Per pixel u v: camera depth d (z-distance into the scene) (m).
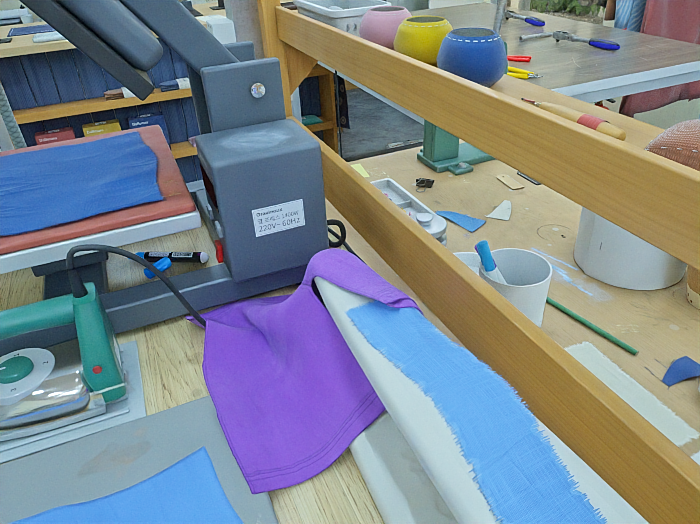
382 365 0.423
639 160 0.365
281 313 0.581
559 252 0.890
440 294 0.671
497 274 0.690
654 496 0.423
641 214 0.375
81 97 2.395
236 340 0.626
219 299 0.697
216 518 0.451
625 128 0.503
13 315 0.520
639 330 0.724
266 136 0.652
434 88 0.575
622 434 0.439
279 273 0.714
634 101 2.168
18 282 0.788
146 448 0.515
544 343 0.513
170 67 2.478
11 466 0.506
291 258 0.686
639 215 0.377
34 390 0.537
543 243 0.916
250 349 0.629
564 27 2.079
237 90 0.675
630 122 0.515
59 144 0.817
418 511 0.435
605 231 0.781
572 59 1.681
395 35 0.760
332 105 2.700
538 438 0.358
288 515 0.464
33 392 0.536
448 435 0.364
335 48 0.792
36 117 2.229
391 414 0.401
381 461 0.475
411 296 0.812
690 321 0.734
